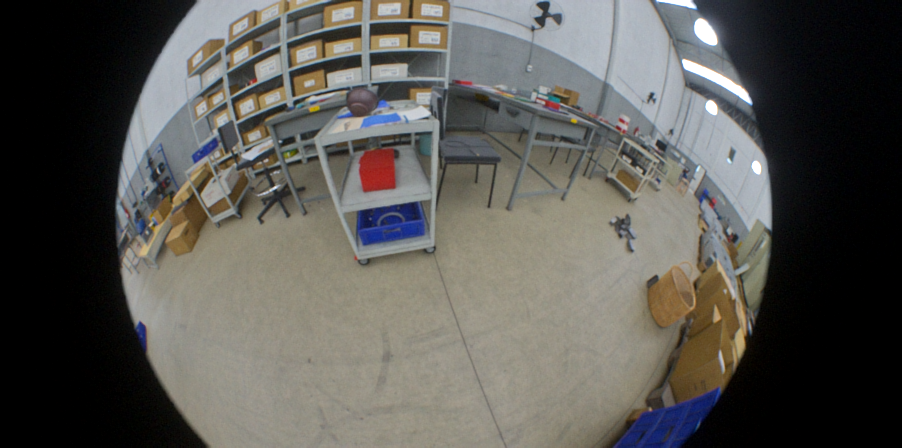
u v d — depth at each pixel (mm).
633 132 4276
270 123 778
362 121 701
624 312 817
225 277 759
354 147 2176
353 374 613
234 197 1162
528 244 1276
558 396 533
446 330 833
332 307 849
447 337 807
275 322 691
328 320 790
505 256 1192
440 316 887
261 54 911
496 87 1879
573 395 515
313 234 1209
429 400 570
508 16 1716
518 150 2628
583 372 599
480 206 1557
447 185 1756
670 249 1240
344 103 919
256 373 423
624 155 1902
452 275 1074
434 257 1161
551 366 664
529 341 781
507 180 1911
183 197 670
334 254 1106
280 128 869
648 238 1378
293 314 762
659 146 3470
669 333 552
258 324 640
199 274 649
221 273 766
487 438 419
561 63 2411
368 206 775
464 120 2940
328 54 1302
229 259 880
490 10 1628
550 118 1066
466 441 414
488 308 928
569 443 299
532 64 2400
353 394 538
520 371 667
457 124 2960
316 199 1303
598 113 3361
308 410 403
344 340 731
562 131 1166
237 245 999
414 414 512
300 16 894
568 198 1775
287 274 936
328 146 2128
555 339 773
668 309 590
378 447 354
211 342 367
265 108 1333
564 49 2185
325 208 1428
